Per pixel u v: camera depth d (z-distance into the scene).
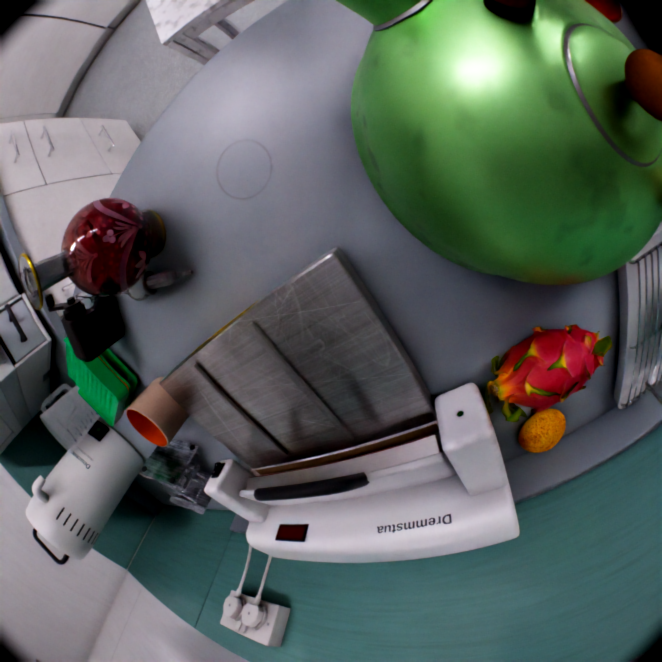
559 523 0.197
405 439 0.272
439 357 0.249
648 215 0.051
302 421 0.284
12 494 0.335
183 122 0.164
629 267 0.144
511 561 0.203
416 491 0.260
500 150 0.070
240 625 0.263
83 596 0.339
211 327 0.281
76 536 0.297
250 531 0.343
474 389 0.204
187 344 0.303
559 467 0.249
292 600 0.315
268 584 0.365
